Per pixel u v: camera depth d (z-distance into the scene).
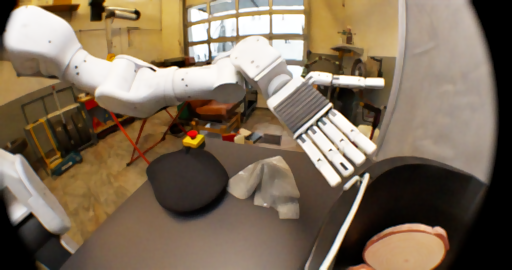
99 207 0.852
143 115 0.306
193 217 0.313
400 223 0.110
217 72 0.301
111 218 0.253
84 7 1.312
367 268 0.108
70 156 1.202
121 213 0.278
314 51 2.518
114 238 0.205
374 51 1.195
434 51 0.159
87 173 1.201
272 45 2.712
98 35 1.834
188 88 0.292
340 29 2.155
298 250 0.228
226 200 0.369
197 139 0.573
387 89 0.998
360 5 1.320
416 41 0.223
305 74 2.087
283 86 0.242
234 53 0.270
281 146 1.932
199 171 0.346
